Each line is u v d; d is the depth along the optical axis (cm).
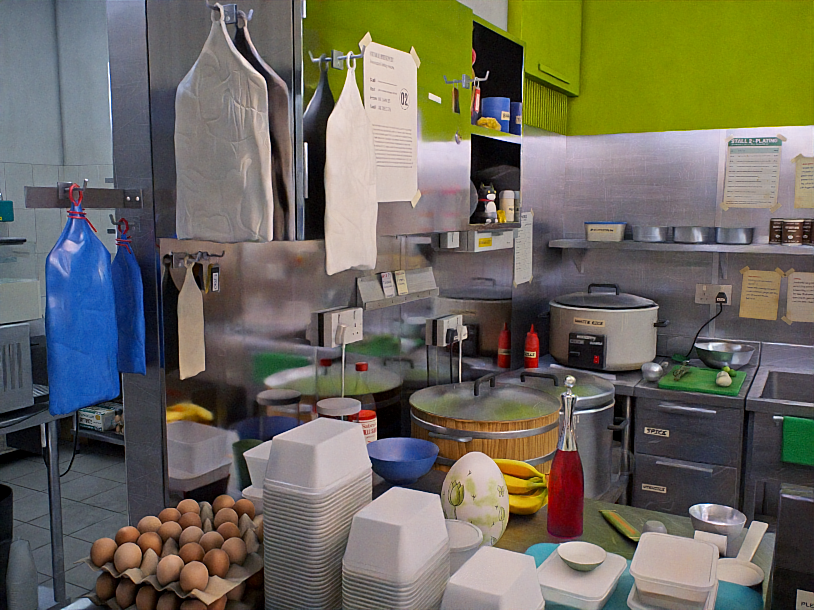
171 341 149.1
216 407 161.6
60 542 265.5
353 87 133.5
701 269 344.1
